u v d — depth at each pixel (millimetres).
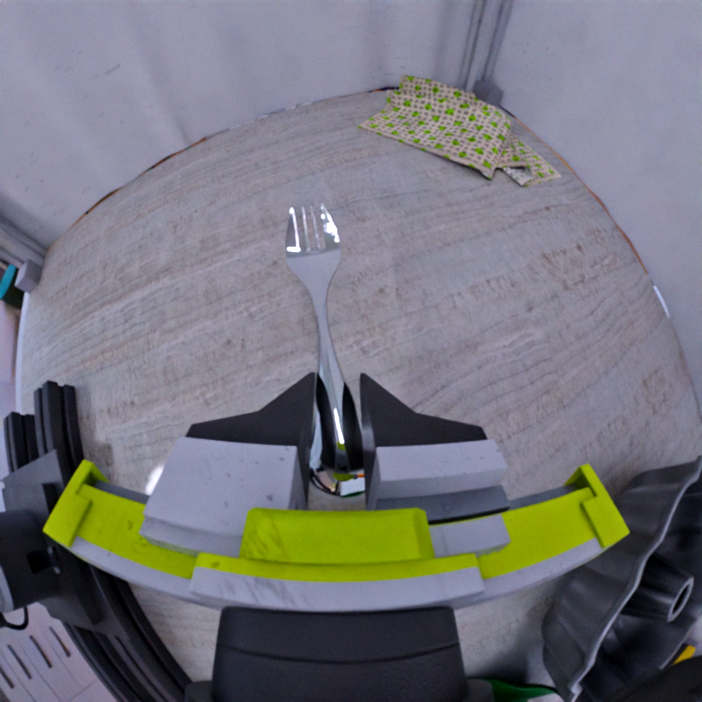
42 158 157
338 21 188
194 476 60
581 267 223
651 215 185
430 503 67
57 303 237
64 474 142
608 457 172
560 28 117
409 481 65
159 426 195
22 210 184
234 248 236
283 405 97
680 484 79
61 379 209
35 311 239
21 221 196
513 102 289
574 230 237
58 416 169
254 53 208
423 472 66
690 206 121
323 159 266
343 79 285
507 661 121
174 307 223
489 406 192
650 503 96
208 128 291
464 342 206
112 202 279
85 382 207
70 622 89
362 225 237
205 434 76
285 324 214
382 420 89
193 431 76
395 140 275
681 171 110
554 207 246
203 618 147
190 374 206
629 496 123
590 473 68
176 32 132
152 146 267
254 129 296
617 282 218
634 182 185
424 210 241
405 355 204
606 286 217
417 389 198
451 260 225
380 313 214
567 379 194
